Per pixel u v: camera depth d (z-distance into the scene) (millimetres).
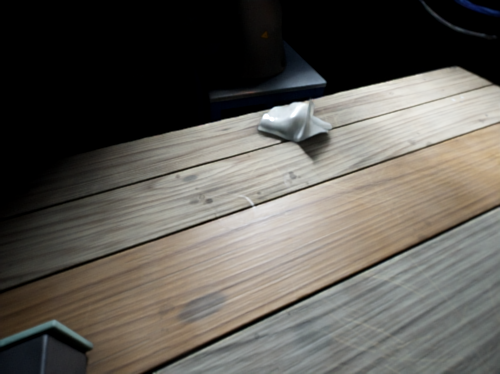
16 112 1794
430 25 1763
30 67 1759
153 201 413
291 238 372
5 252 351
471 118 582
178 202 412
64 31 2839
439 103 623
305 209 406
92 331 290
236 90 784
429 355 279
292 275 335
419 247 365
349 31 2967
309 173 460
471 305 314
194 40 1947
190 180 444
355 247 364
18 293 316
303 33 2903
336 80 2172
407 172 464
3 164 1453
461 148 511
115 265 341
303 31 2946
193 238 369
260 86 802
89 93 1888
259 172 460
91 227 380
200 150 496
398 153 499
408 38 1918
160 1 3676
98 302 310
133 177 447
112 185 434
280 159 483
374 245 366
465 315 306
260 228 382
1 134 1631
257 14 736
